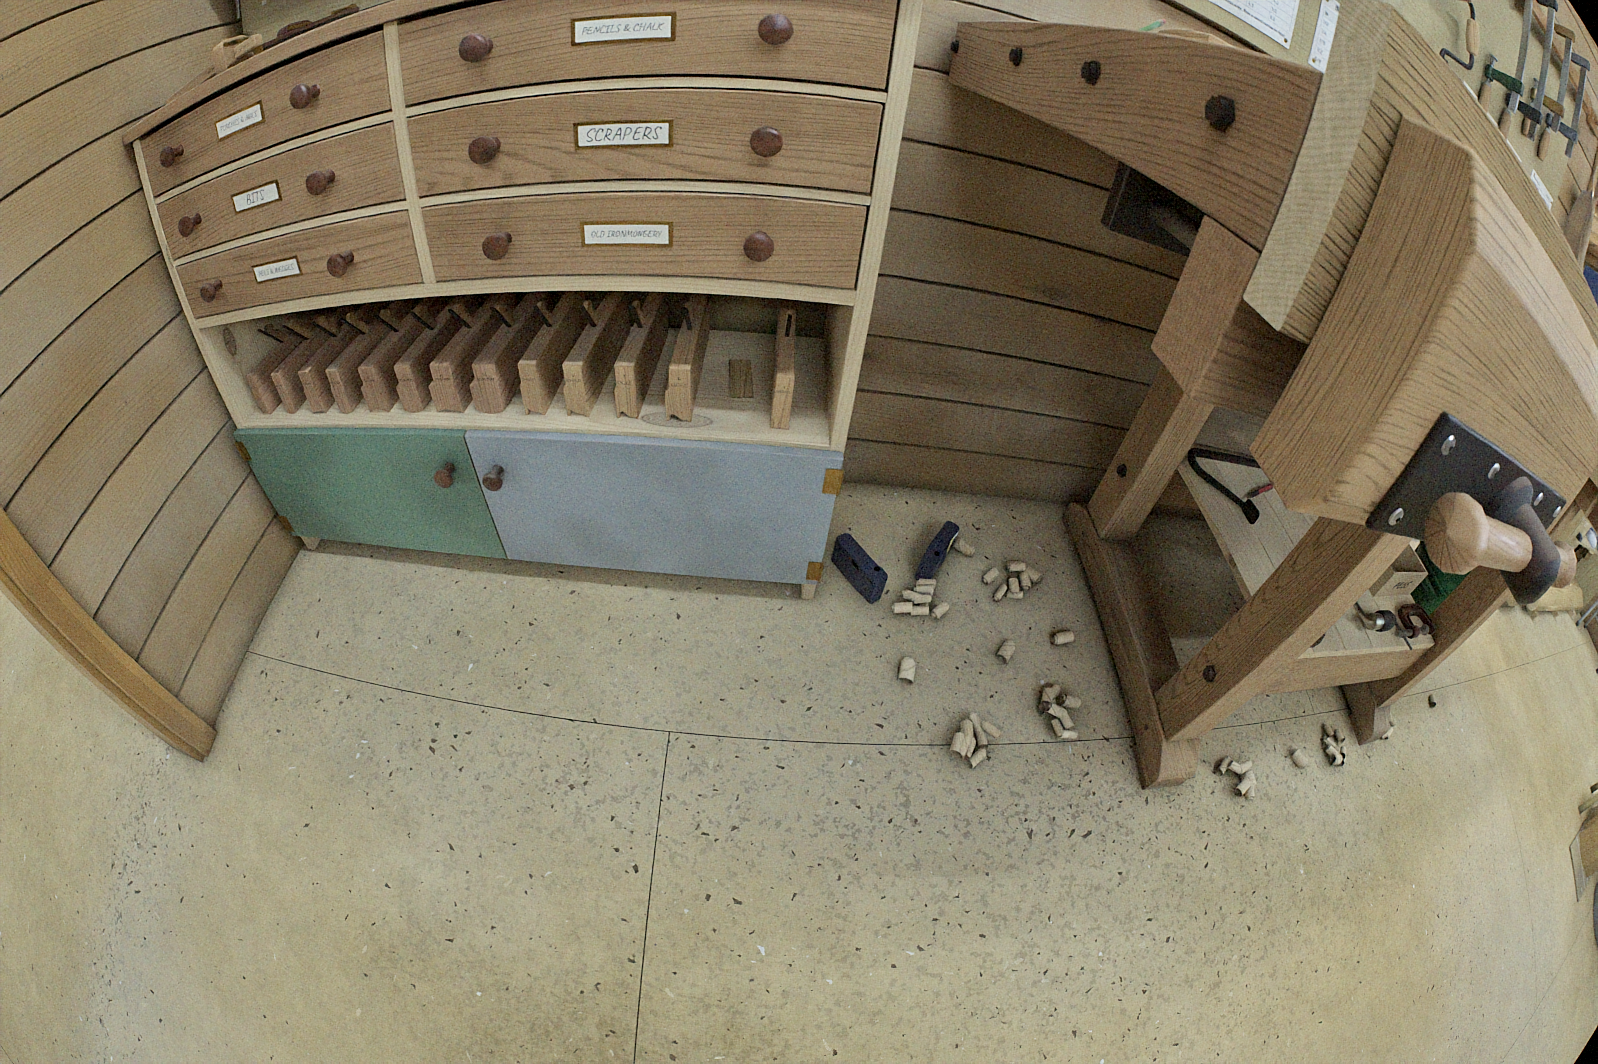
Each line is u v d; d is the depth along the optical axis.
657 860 0.702
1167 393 0.826
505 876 0.657
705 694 0.877
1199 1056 0.466
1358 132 0.101
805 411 0.811
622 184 0.515
